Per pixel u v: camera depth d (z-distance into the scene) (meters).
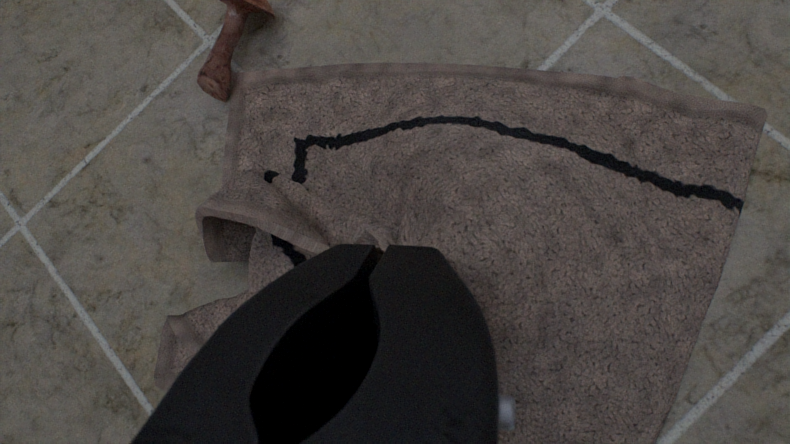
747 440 0.173
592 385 0.162
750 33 0.201
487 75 0.206
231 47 0.229
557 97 0.194
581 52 0.212
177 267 0.226
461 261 0.147
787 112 0.192
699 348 0.182
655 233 0.172
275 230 0.157
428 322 0.101
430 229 0.154
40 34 0.268
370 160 0.203
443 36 0.225
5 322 0.236
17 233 0.245
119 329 0.225
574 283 0.157
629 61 0.207
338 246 0.144
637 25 0.210
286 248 0.186
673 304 0.166
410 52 0.226
